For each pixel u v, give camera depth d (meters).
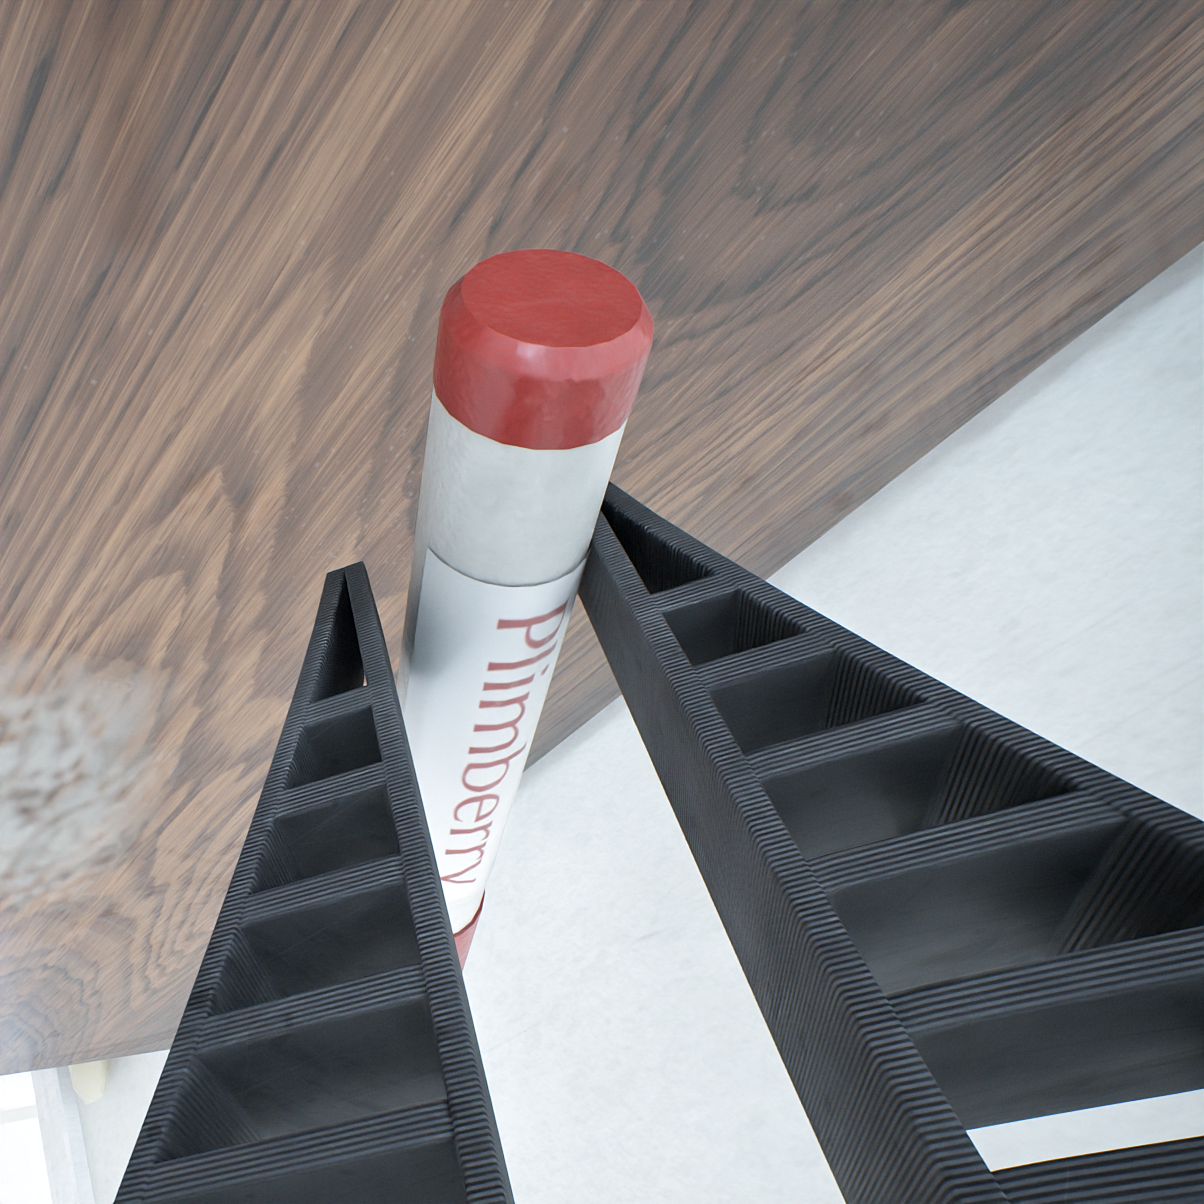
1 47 0.126
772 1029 0.064
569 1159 0.420
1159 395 0.286
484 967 0.466
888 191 0.203
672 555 0.078
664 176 0.180
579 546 0.078
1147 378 0.288
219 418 0.193
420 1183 0.057
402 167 0.160
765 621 0.071
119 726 0.276
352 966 0.073
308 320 0.180
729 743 0.063
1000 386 0.284
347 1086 0.067
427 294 0.184
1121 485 0.290
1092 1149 0.284
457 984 0.058
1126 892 0.054
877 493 0.342
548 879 0.441
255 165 0.151
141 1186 0.056
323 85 0.145
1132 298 0.292
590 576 0.086
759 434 0.262
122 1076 0.729
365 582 0.089
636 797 0.409
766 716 0.070
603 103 0.163
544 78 0.156
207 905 0.423
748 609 0.072
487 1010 0.462
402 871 0.066
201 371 0.182
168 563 0.224
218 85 0.139
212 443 0.198
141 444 0.192
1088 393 0.298
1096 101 0.202
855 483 0.304
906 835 0.055
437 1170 0.056
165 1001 0.525
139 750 0.291
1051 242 0.236
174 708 0.278
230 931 0.067
